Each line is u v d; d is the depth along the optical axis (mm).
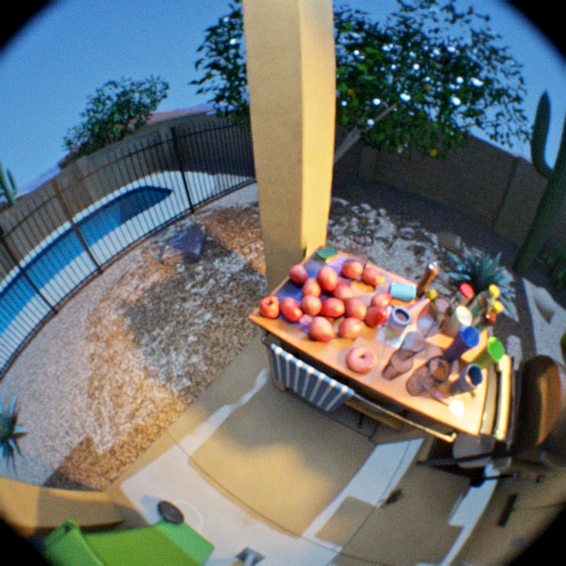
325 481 868
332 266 877
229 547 511
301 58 425
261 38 405
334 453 1000
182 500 736
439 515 468
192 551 362
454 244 2389
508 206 2412
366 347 587
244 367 1474
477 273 1725
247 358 1527
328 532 593
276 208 968
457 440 717
